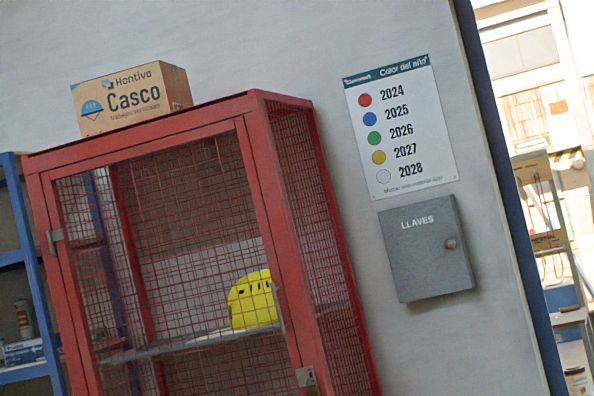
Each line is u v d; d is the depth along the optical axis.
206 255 3.441
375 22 3.245
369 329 3.276
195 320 3.459
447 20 3.176
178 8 3.450
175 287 3.479
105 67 3.539
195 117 2.825
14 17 3.644
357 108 3.266
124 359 2.929
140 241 3.476
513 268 3.133
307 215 3.296
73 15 3.572
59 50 3.592
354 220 3.282
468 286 3.098
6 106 3.663
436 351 3.211
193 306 3.425
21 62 3.640
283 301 2.762
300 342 2.748
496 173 3.280
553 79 11.610
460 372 3.190
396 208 3.160
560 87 11.608
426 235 3.133
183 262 3.468
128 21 3.508
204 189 3.438
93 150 2.924
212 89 3.420
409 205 3.147
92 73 3.555
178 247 3.437
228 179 3.410
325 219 3.153
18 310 3.551
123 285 3.539
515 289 3.132
